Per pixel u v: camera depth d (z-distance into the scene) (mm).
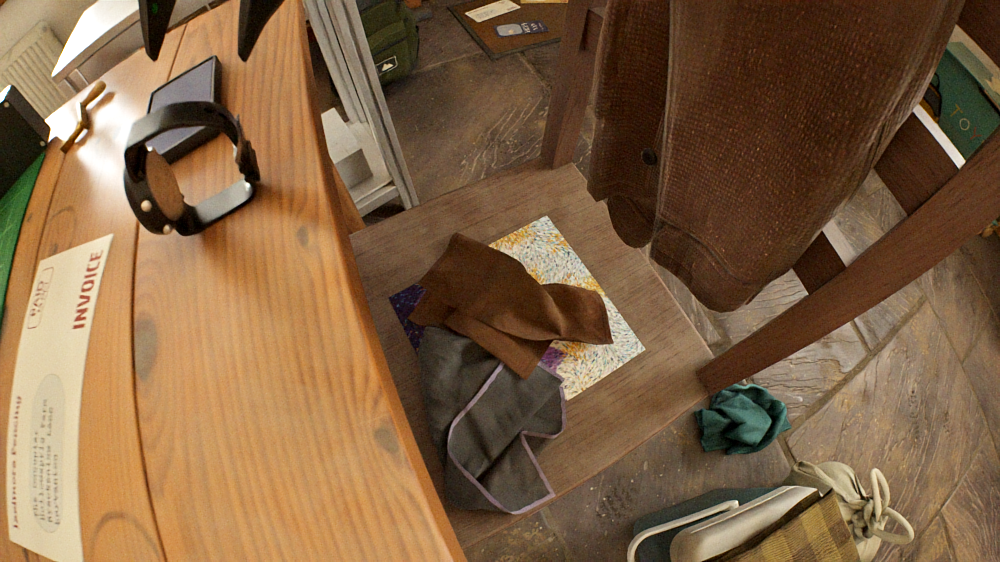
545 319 465
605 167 344
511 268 475
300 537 134
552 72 1369
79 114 254
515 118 1262
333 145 892
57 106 938
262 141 229
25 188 230
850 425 819
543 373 449
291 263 189
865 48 122
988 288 974
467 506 375
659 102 268
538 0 1601
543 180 576
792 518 432
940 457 738
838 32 131
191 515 133
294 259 190
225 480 142
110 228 204
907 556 630
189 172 221
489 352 465
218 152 227
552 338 462
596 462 413
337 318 177
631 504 778
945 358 872
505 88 1328
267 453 149
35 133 233
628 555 549
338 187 573
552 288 483
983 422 758
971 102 972
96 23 343
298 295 182
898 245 189
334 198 220
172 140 221
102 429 146
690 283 334
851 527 525
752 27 167
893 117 147
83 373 158
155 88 274
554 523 768
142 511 130
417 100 1310
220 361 166
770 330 323
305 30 321
